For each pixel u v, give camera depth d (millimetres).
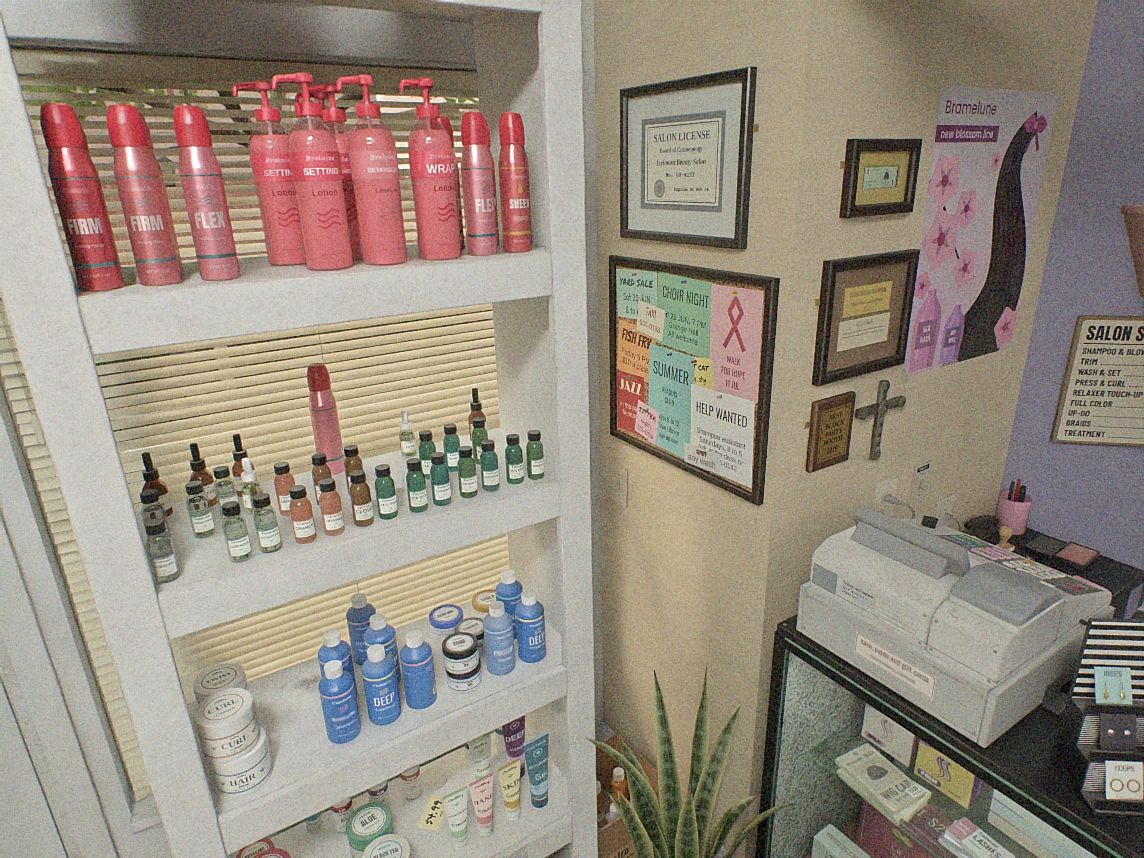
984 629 1083
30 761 1438
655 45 1503
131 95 1264
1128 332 1853
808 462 1510
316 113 974
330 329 1557
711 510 1669
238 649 1654
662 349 1677
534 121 1226
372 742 1287
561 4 1066
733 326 1468
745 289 1419
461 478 1251
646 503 1890
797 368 1417
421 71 1499
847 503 1652
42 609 1371
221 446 1510
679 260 1580
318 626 1741
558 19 1070
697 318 1556
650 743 2139
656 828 1671
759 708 1691
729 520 1622
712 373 1550
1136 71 1671
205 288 912
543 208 1261
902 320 1546
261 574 1057
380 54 1413
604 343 1898
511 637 1435
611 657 2232
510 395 1533
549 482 1322
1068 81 1668
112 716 1531
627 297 1754
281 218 1070
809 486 1551
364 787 1269
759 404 1441
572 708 1509
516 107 1266
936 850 1541
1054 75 1629
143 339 890
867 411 1561
